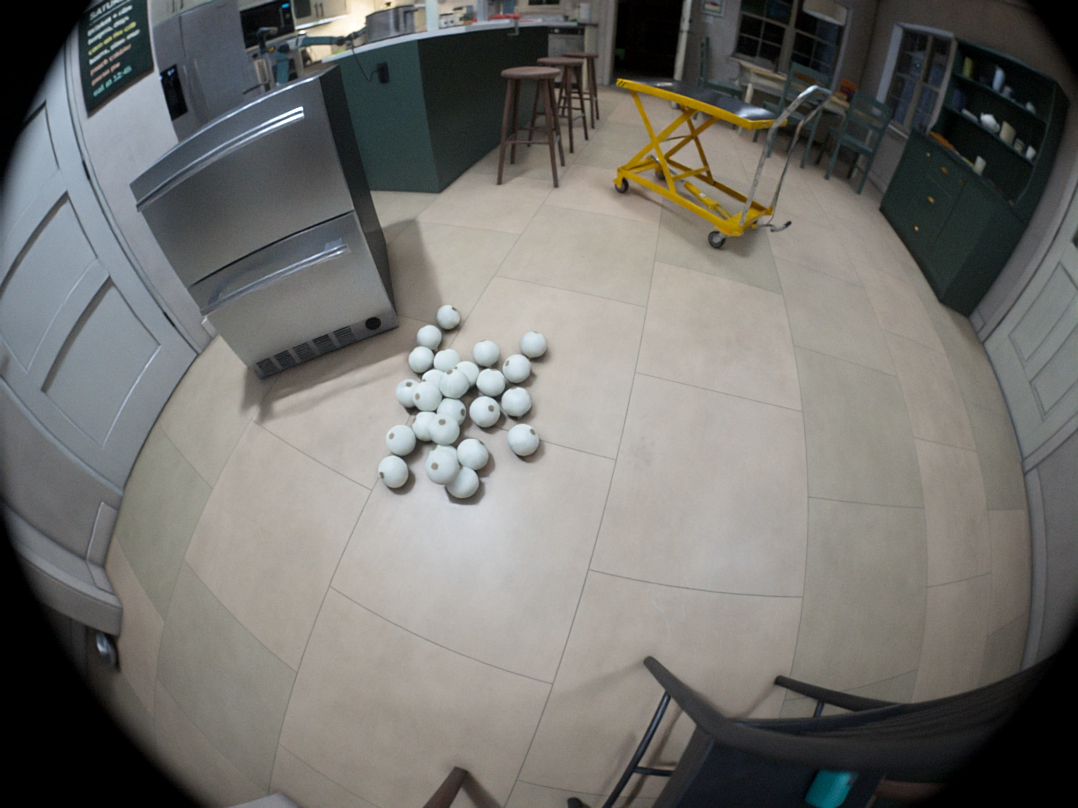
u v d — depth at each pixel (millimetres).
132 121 400
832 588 657
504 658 605
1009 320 1000
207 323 1098
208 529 667
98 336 528
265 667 457
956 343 1264
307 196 722
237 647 463
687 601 691
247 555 656
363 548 741
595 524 822
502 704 529
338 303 999
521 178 1955
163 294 834
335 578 678
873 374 1119
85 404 458
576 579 735
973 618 392
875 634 529
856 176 2807
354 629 602
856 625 567
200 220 571
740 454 936
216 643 441
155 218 467
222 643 450
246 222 664
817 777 123
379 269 1085
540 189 1862
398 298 1303
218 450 843
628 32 5399
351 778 299
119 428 639
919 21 1133
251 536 695
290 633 550
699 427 994
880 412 1007
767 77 2400
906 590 586
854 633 552
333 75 735
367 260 951
